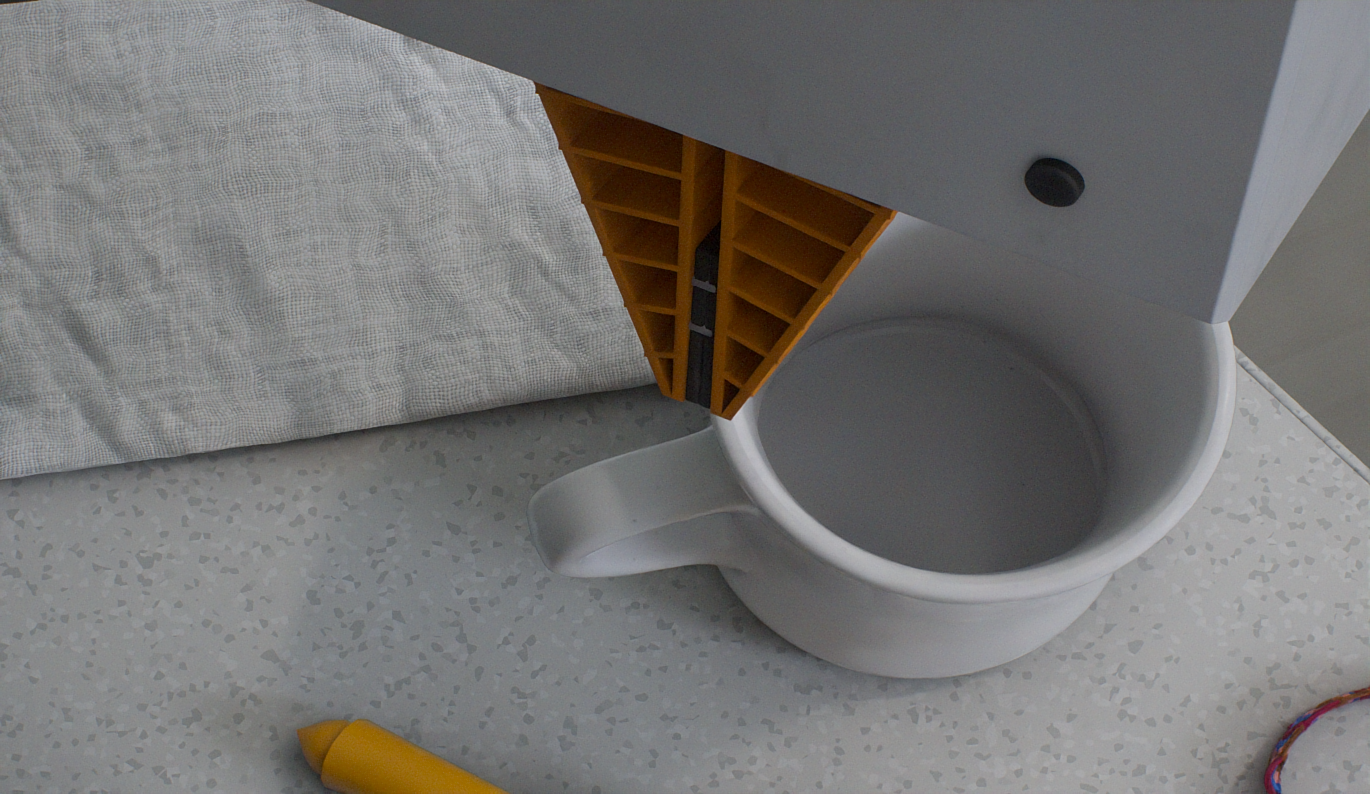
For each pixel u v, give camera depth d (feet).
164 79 2.183
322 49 2.192
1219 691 2.100
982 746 2.088
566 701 2.092
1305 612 2.115
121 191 2.162
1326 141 1.094
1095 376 1.974
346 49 2.192
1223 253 1.044
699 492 1.813
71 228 2.154
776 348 1.301
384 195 2.165
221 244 2.153
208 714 2.086
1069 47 1.009
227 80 2.185
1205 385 1.754
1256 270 1.078
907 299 2.010
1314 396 5.197
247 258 2.151
